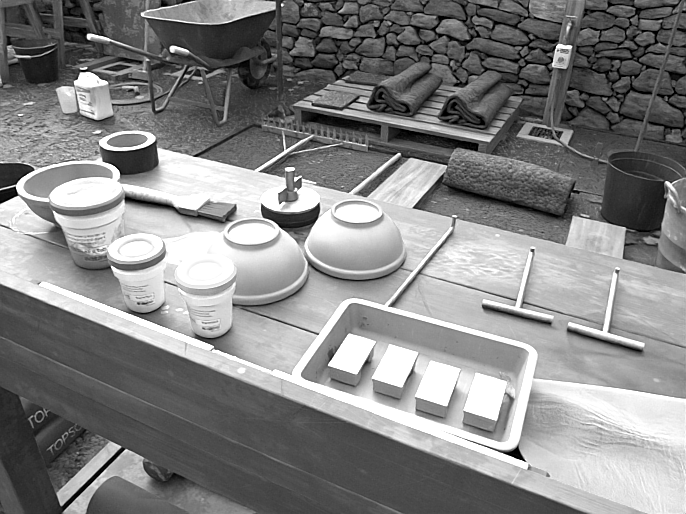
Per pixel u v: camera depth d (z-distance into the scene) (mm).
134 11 4592
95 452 1536
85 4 4819
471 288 824
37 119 3655
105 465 1297
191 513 1175
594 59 3639
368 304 714
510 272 856
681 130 3625
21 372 816
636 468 565
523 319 764
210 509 1185
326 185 2985
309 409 507
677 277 857
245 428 563
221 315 697
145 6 4531
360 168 3174
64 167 971
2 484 1051
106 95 3634
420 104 3478
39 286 641
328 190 1068
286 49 4526
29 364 706
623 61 3589
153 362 580
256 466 588
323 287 812
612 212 2660
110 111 3695
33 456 1062
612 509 426
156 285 736
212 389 557
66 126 3560
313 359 637
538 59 3771
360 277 824
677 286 837
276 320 752
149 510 1071
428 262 873
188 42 3459
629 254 2469
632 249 2505
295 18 4384
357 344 672
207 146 3339
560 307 787
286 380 531
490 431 595
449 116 3321
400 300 792
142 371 597
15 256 856
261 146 3407
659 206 2550
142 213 978
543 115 3910
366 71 4329
